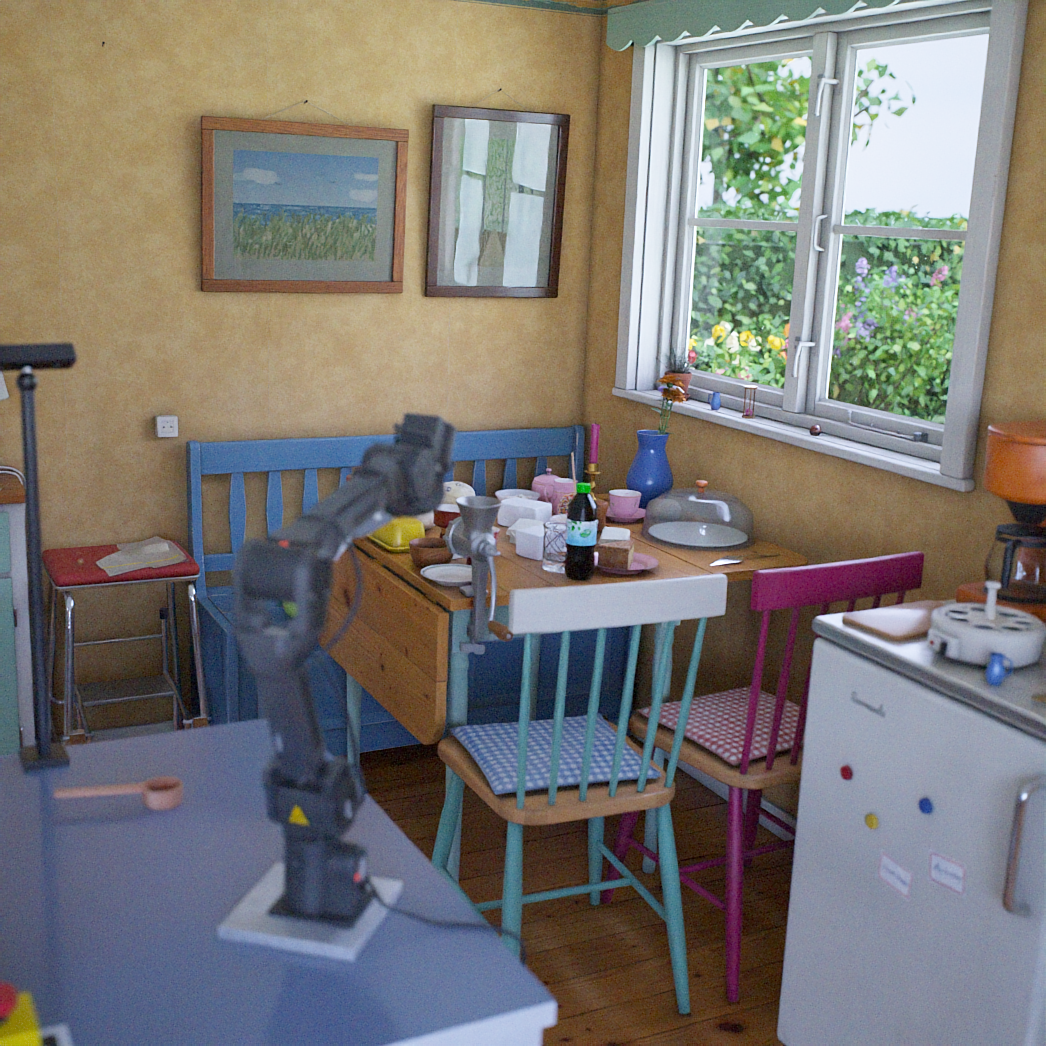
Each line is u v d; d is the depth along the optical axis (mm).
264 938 1441
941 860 2020
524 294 3918
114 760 1900
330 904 1477
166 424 3523
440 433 1642
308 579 1320
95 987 1359
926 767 2035
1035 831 1852
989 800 1925
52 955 1412
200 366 3558
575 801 2448
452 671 2774
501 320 3923
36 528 1805
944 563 2783
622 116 3786
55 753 1886
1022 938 1887
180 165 3421
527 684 2311
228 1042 1279
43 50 3220
